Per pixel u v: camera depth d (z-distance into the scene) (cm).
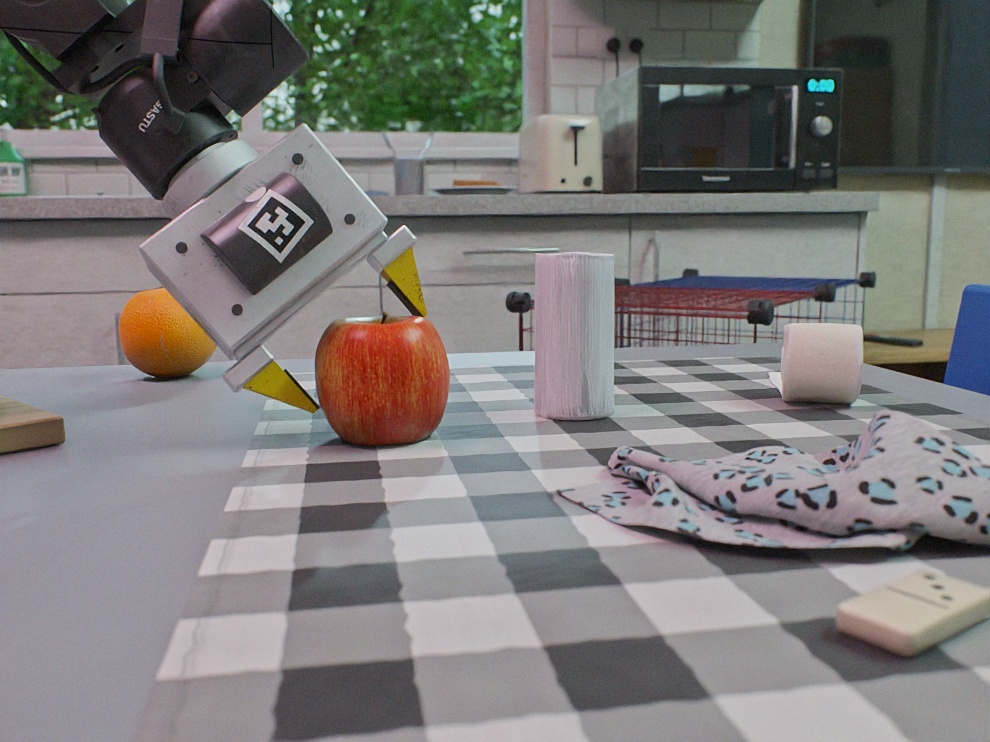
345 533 35.9
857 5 251.6
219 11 47.3
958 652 25.5
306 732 21.8
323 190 49.7
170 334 70.6
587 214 206.2
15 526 37.4
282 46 48.4
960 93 260.9
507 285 194.7
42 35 45.8
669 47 250.7
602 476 43.6
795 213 205.4
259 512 38.7
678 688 23.7
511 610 28.6
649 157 206.5
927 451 35.0
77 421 57.7
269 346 188.1
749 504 35.8
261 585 30.8
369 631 27.2
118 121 47.6
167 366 71.7
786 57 257.3
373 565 32.5
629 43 247.1
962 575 31.0
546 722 22.2
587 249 196.4
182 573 32.2
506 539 35.0
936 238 272.0
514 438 51.5
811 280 176.7
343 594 30.0
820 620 27.6
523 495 40.7
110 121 47.8
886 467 34.2
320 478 43.8
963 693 23.3
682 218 199.0
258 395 65.9
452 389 67.0
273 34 47.9
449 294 192.8
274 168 49.1
